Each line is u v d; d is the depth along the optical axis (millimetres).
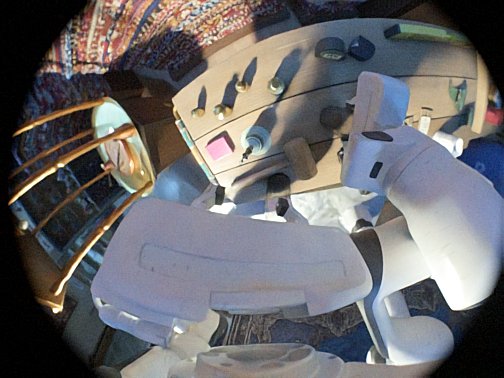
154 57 460
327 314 671
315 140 327
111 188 947
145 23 202
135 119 412
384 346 58
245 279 61
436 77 113
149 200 76
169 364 65
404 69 149
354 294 52
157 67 572
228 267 64
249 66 237
